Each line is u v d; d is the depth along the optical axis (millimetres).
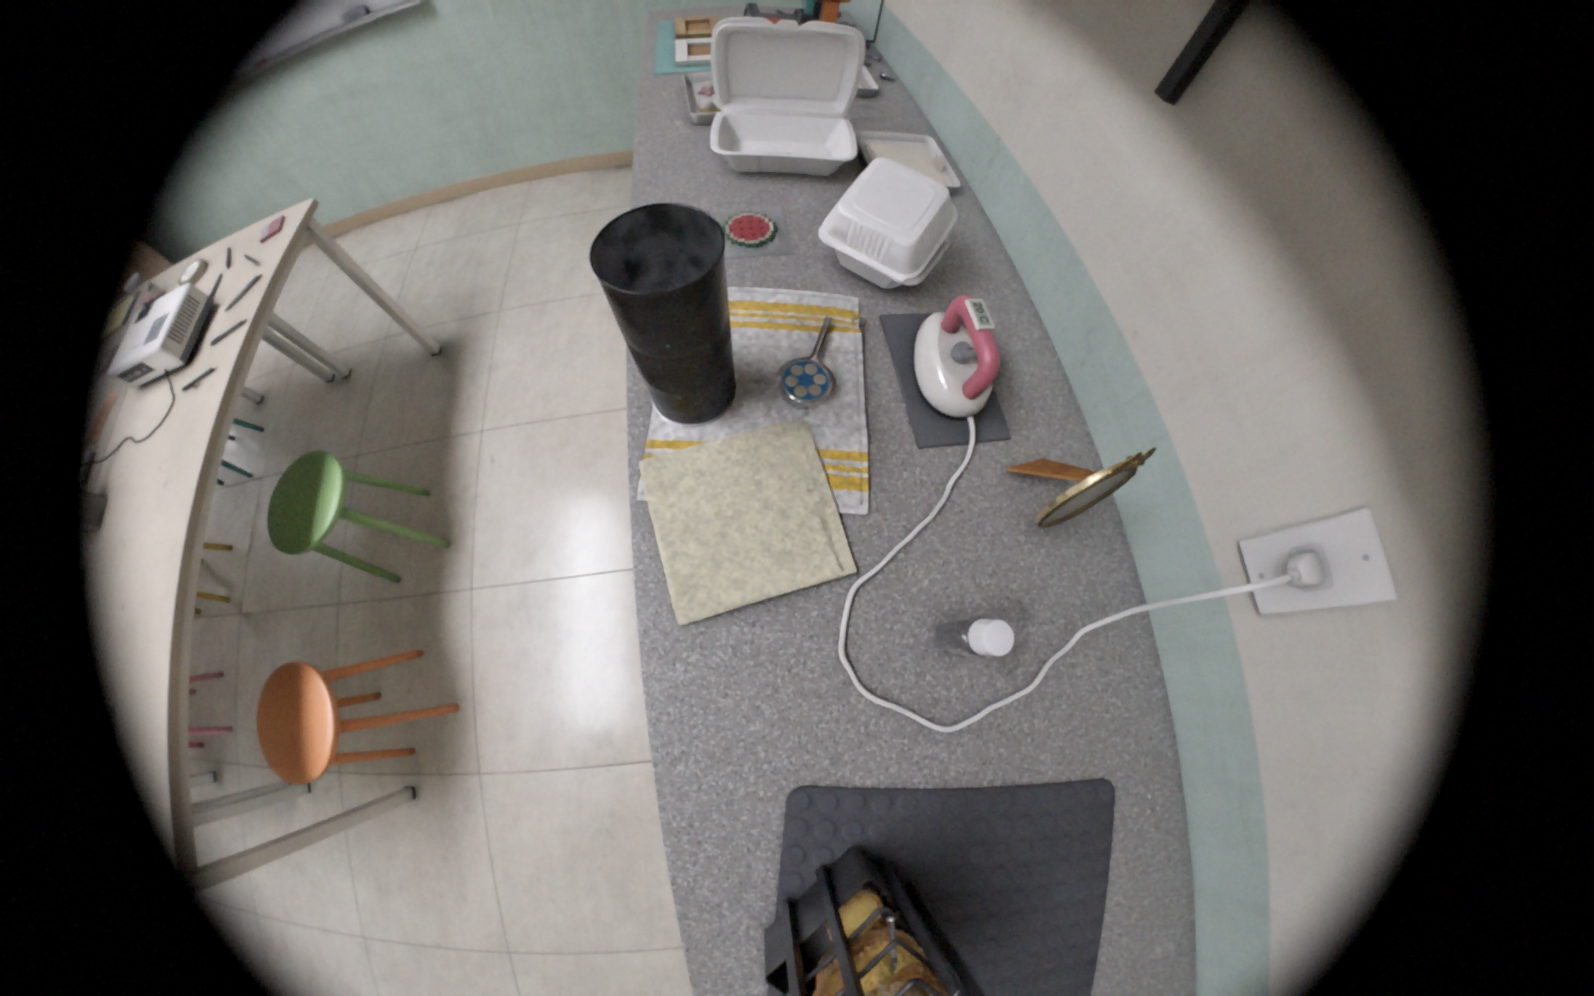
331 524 815
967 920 321
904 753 370
